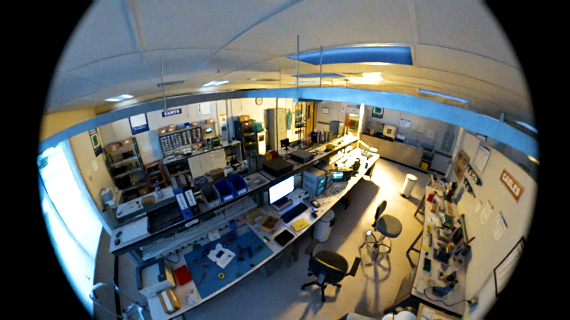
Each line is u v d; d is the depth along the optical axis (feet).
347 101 2.395
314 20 1.856
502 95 1.575
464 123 1.155
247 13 1.593
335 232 8.606
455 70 2.133
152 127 10.252
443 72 2.679
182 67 4.127
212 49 2.976
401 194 11.498
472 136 5.624
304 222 6.159
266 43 3.044
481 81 1.795
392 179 14.080
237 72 7.161
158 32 1.430
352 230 8.638
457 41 1.053
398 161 17.245
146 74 3.574
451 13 0.627
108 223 2.514
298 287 5.561
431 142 14.745
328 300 4.880
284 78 11.215
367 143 19.992
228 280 3.692
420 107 1.579
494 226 1.990
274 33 2.450
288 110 21.702
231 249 4.808
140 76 3.532
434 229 4.789
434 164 14.976
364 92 2.130
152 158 10.906
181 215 3.499
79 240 2.123
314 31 2.307
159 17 1.069
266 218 6.023
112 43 1.009
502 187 2.122
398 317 1.346
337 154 12.494
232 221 5.654
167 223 3.329
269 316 4.267
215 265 4.093
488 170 3.347
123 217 3.033
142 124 9.480
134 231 2.721
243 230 5.701
